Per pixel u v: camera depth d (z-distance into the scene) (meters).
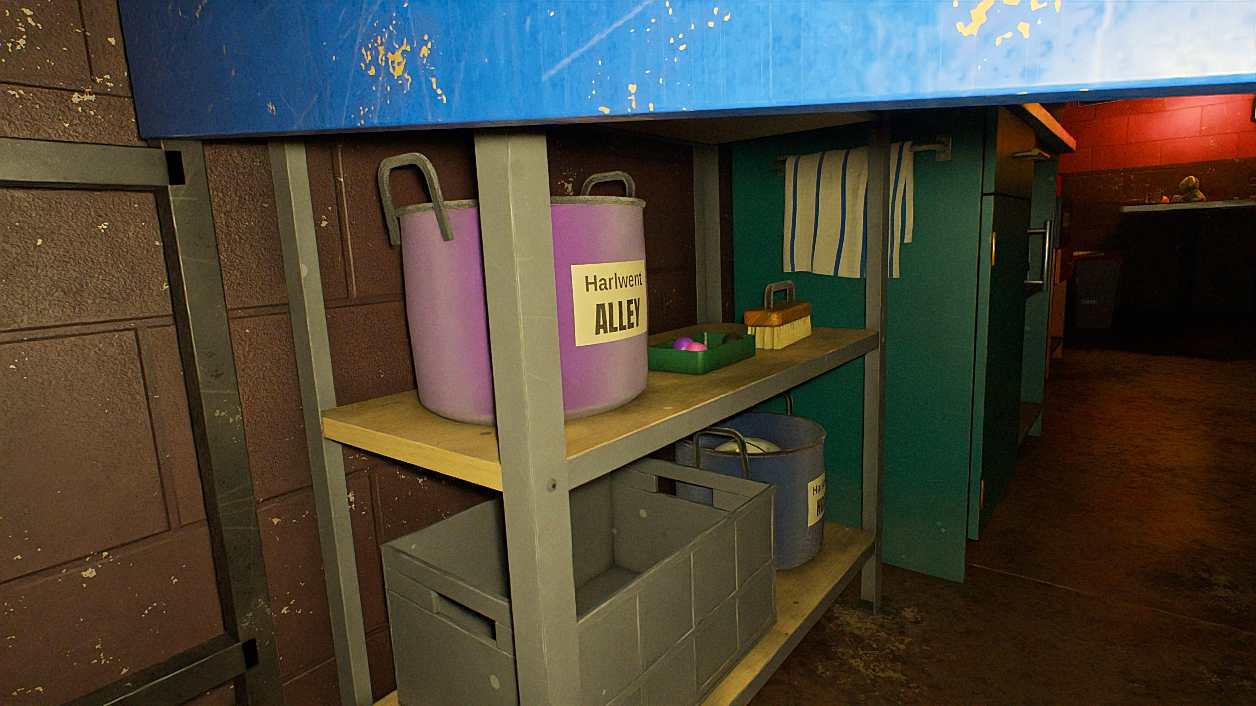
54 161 0.452
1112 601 1.141
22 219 0.522
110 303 0.570
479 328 0.566
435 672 0.692
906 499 1.260
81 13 0.542
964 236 1.126
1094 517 1.470
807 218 1.221
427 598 0.678
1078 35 0.140
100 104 0.556
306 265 0.669
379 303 0.771
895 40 0.163
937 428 1.204
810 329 1.056
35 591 0.544
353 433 0.624
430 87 0.280
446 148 0.828
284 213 0.635
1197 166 4.526
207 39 0.409
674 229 1.236
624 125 0.982
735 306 1.429
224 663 0.561
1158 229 4.708
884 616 1.128
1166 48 0.132
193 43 0.423
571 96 0.231
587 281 0.577
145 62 0.481
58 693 0.561
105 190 0.562
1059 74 0.143
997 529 1.433
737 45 0.189
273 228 0.672
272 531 0.692
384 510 0.794
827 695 0.940
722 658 0.772
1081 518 1.468
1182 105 4.524
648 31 0.207
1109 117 4.782
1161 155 4.635
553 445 0.477
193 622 0.639
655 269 1.197
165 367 0.606
